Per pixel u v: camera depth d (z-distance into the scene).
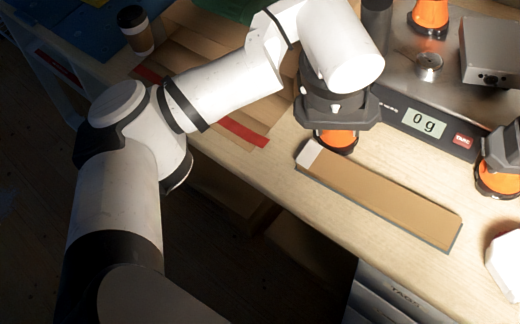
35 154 2.019
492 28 0.667
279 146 0.744
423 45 0.752
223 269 1.431
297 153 0.725
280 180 0.700
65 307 0.318
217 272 1.429
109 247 0.353
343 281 1.209
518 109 0.612
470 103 0.646
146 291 0.303
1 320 1.495
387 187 0.618
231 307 1.335
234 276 1.403
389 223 0.598
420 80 0.704
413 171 0.640
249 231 1.438
